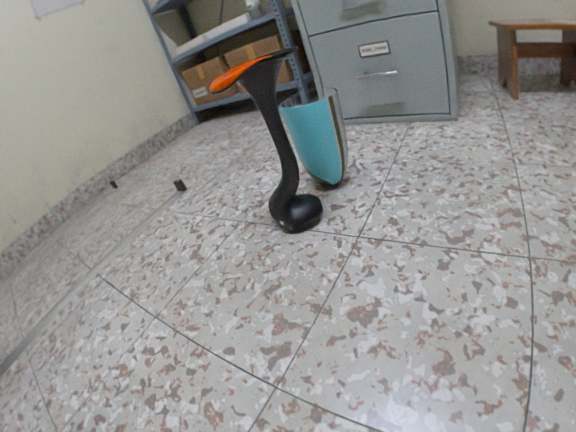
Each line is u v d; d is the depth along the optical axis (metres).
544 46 0.696
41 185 1.131
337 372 0.329
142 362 0.423
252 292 0.490
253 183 0.838
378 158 0.732
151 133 1.639
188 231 0.732
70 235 1.046
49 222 1.173
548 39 0.825
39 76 1.030
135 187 1.225
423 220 0.497
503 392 0.233
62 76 1.131
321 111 0.545
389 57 0.765
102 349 0.469
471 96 0.910
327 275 0.469
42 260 0.949
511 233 0.398
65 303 0.635
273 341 0.396
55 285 0.738
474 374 0.264
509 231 0.403
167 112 1.712
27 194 1.074
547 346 0.246
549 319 0.269
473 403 0.240
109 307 0.571
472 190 0.514
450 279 0.380
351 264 0.471
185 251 0.660
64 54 1.111
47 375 0.438
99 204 1.235
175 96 1.744
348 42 0.796
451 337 0.312
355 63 0.831
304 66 1.466
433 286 0.382
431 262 0.417
